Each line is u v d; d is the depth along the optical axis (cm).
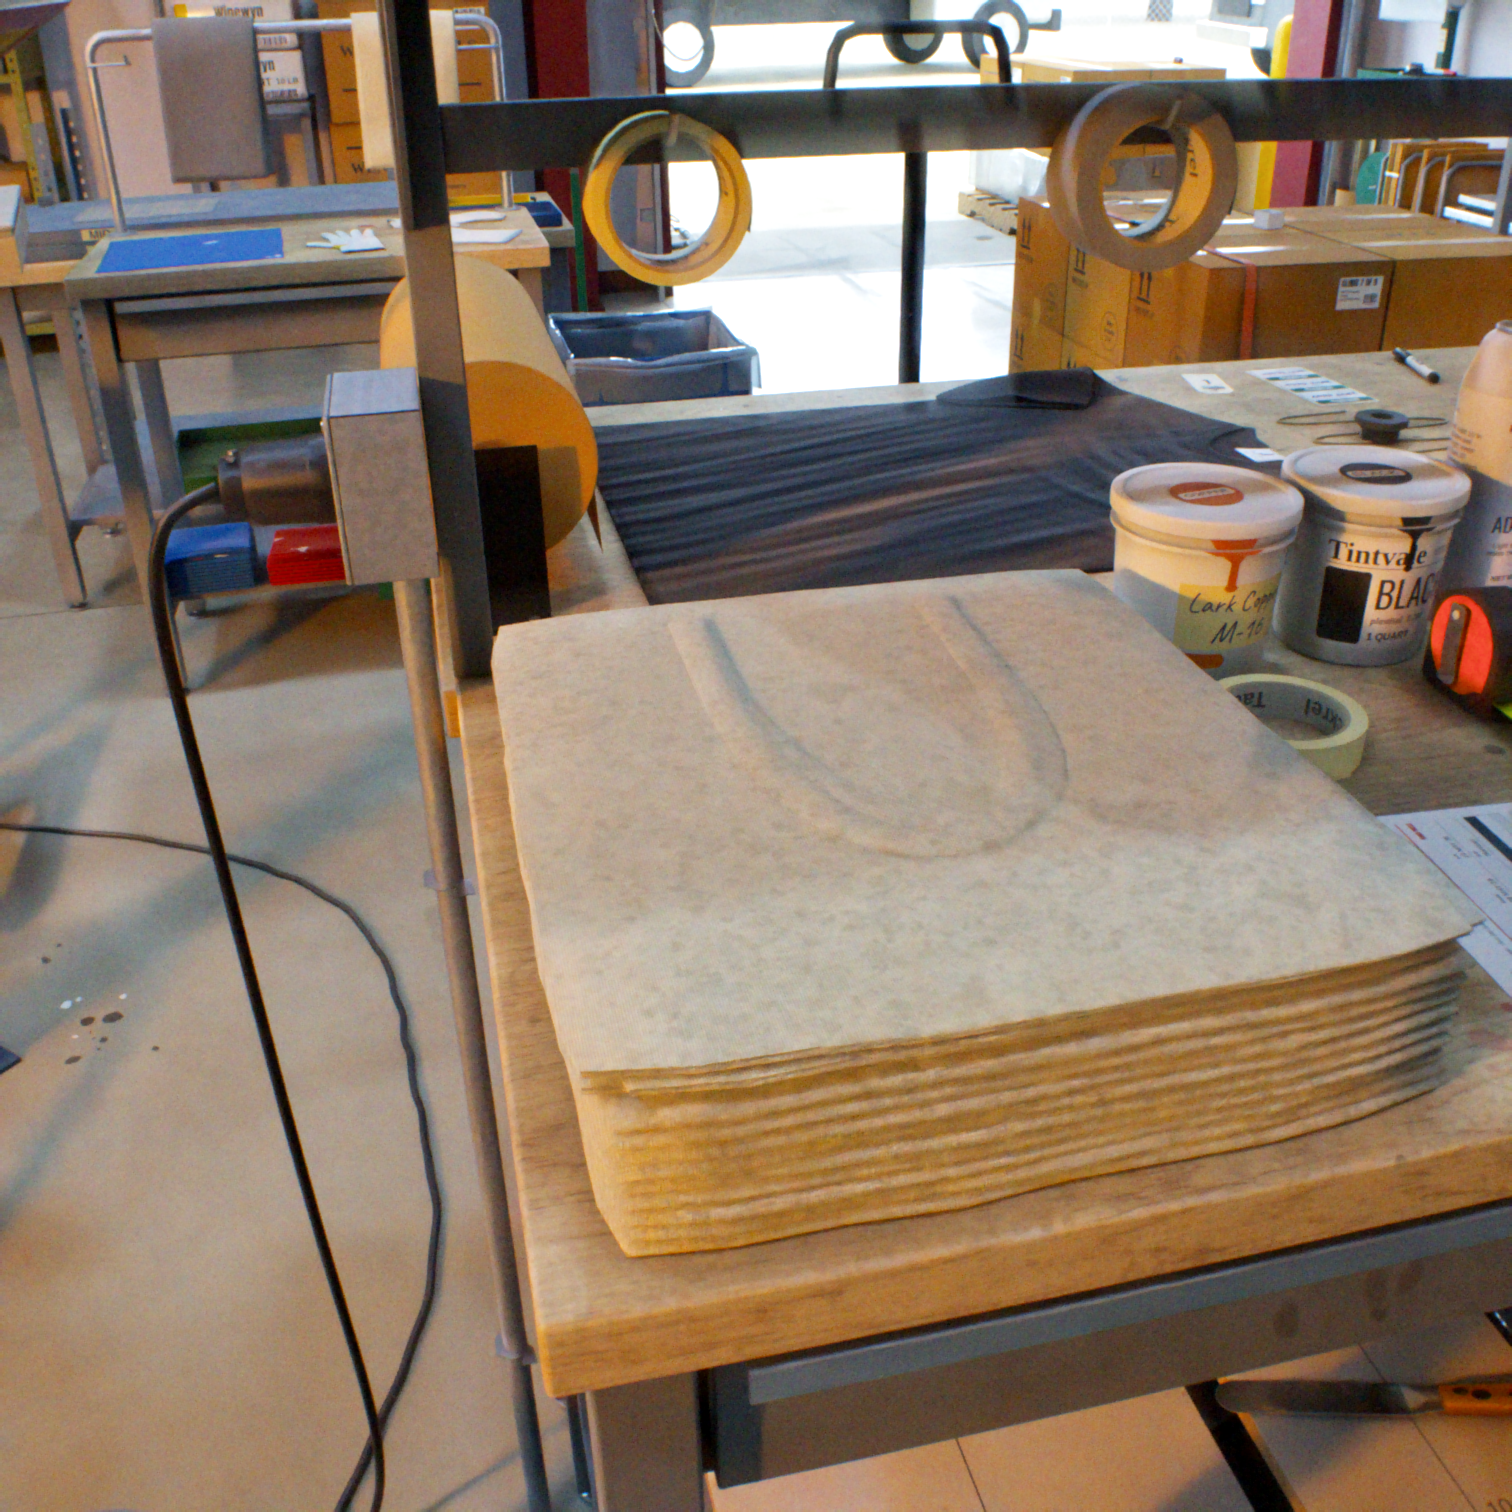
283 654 322.2
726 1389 62.7
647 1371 56.6
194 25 283.6
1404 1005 60.9
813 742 74.4
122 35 282.6
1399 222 366.2
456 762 278.2
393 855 250.0
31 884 243.5
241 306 272.2
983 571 128.6
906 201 298.1
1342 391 179.3
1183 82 95.5
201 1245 174.4
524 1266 171.4
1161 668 81.3
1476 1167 62.5
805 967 58.3
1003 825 66.9
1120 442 160.5
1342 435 163.6
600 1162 57.4
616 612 89.0
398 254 271.6
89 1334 162.8
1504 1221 65.3
